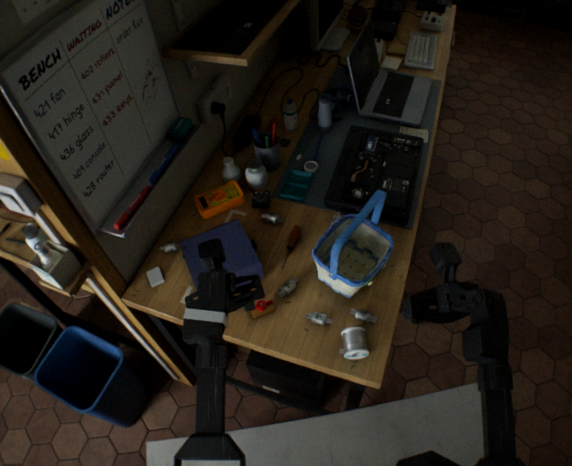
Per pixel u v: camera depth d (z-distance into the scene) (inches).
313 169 50.83
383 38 70.01
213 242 31.46
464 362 67.12
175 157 41.42
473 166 93.79
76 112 30.48
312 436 38.25
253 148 55.10
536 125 101.48
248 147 55.30
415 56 65.04
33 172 28.54
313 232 46.10
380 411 39.15
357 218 35.34
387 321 39.20
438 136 100.64
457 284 26.56
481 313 24.17
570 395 61.87
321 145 54.40
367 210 35.76
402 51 66.93
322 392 57.16
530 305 72.10
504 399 21.90
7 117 25.18
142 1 33.76
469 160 95.03
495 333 23.24
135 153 38.96
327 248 41.28
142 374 69.92
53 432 64.31
